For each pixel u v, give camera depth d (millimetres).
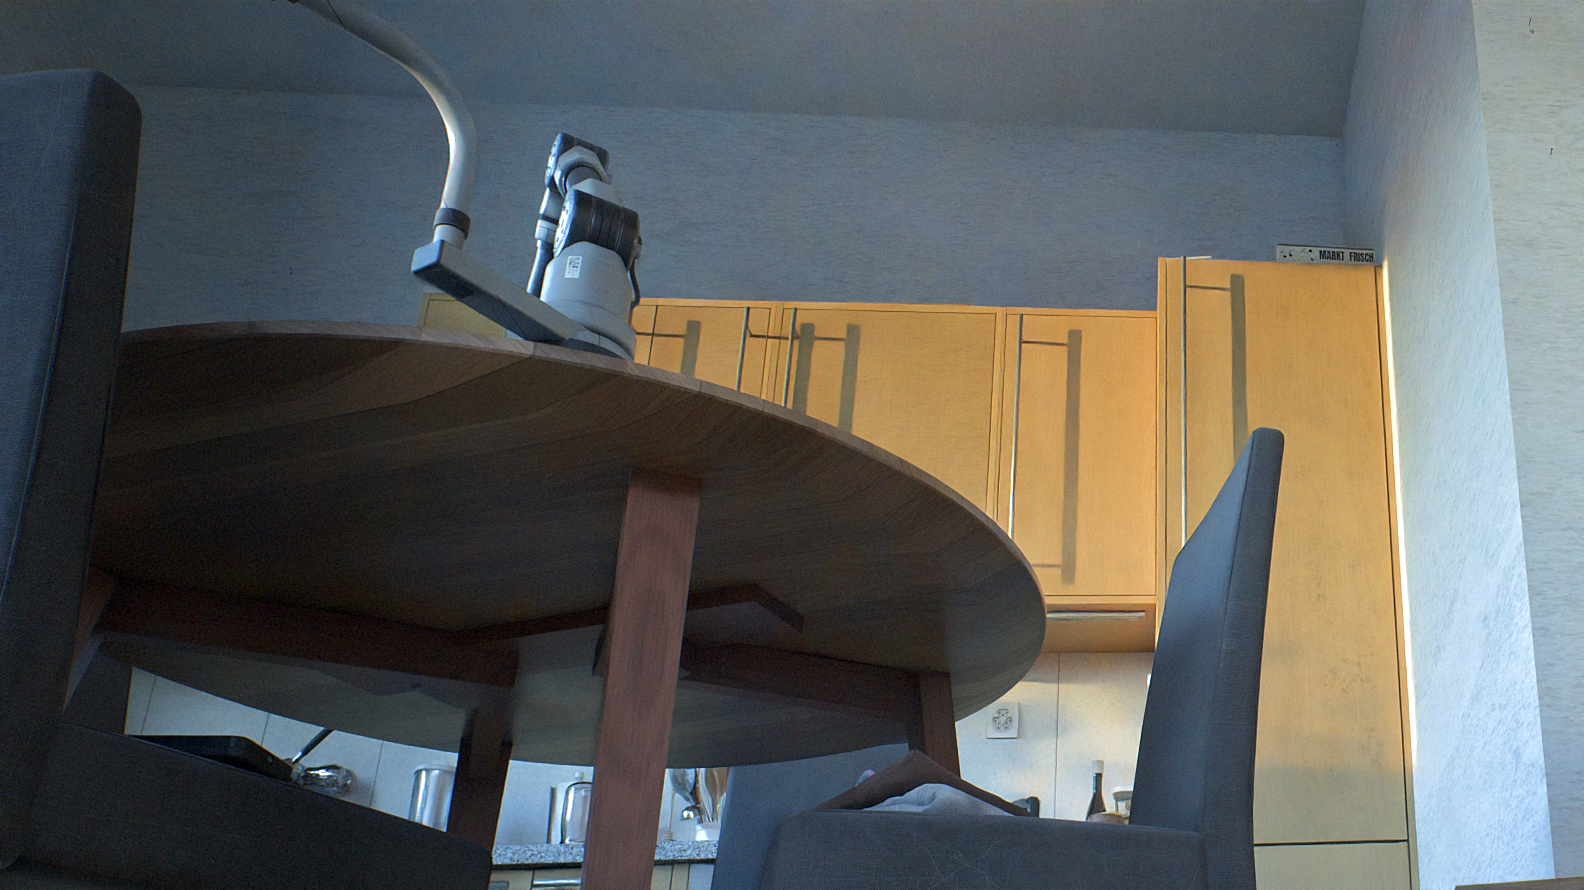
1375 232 4179
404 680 1645
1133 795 1776
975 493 3910
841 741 2095
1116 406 4061
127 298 4153
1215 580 1613
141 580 1511
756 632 1675
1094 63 4557
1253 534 1591
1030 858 1362
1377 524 3761
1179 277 3952
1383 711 3579
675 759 2121
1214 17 4418
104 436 1055
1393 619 3671
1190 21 4427
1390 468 3830
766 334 3998
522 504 1415
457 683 1662
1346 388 3895
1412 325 3588
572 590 1594
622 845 1191
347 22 1410
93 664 1959
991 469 3942
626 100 4578
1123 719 4087
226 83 4416
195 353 1192
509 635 1650
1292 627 3627
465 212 1467
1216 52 4547
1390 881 3428
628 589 1301
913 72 4545
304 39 4282
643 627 1291
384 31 1434
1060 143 4770
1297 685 3573
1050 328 4123
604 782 1208
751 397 1331
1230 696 1514
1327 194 4838
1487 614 2782
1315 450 3815
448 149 4463
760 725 2015
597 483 1388
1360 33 4503
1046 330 4119
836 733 2063
